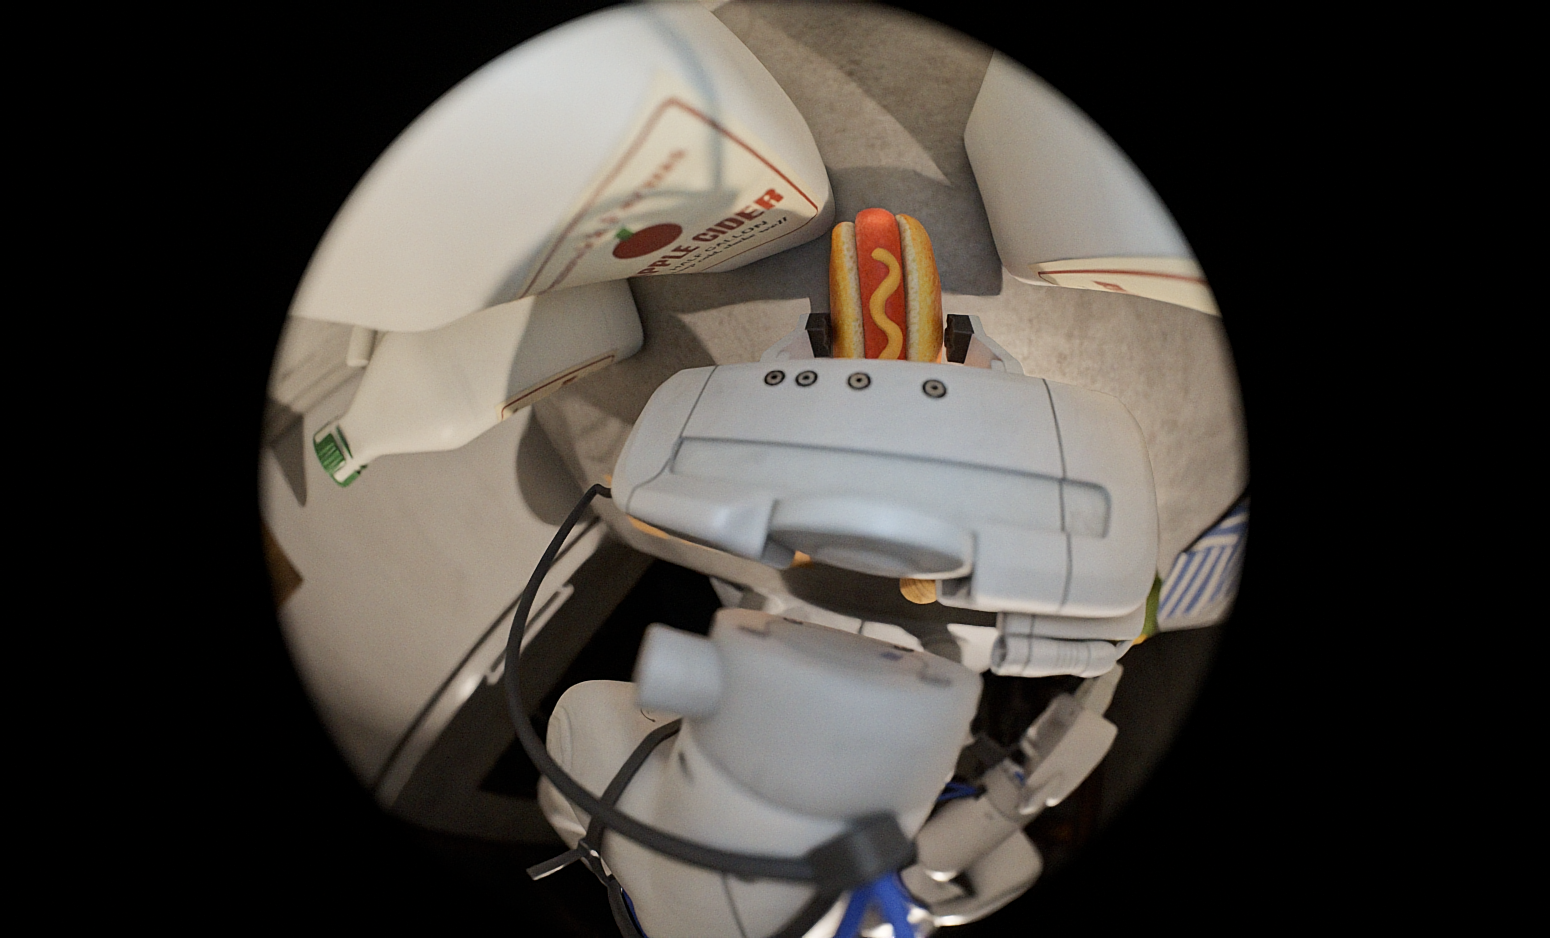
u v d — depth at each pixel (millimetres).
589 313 155
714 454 92
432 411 82
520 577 455
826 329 113
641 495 81
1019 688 980
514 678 55
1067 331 76
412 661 211
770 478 80
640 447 99
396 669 175
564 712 77
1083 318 66
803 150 55
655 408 109
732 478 85
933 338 96
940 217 80
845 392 80
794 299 145
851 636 86
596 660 4074
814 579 317
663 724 84
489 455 397
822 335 113
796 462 79
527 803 577
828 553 69
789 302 147
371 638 148
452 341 83
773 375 93
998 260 79
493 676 377
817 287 135
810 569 308
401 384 65
